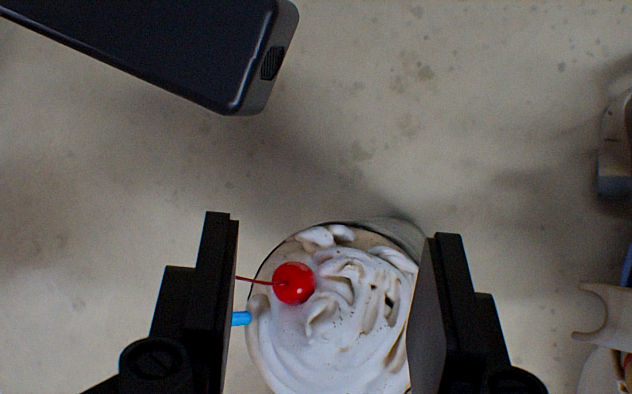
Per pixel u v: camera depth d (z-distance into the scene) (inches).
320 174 23.12
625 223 21.60
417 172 22.57
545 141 21.80
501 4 21.69
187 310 6.23
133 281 24.59
